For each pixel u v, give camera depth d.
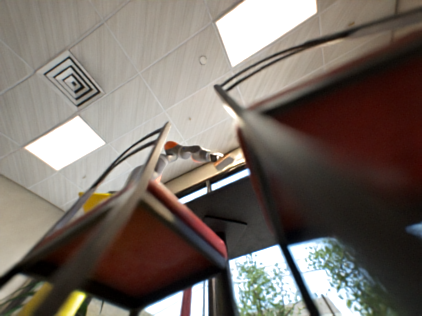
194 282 0.402
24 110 2.186
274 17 1.779
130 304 0.452
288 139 0.089
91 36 1.823
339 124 0.236
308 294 0.264
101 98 2.126
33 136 2.358
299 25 1.820
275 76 2.066
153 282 0.440
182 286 0.413
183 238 0.315
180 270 0.418
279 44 1.905
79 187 2.826
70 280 0.138
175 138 2.438
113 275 0.413
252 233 0.838
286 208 0.320
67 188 2.829
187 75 2.023
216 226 0.783
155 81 2.046
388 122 0.238
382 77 0.208
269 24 1.805
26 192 2.766
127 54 1.900
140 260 0.389
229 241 0.845
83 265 0.149
